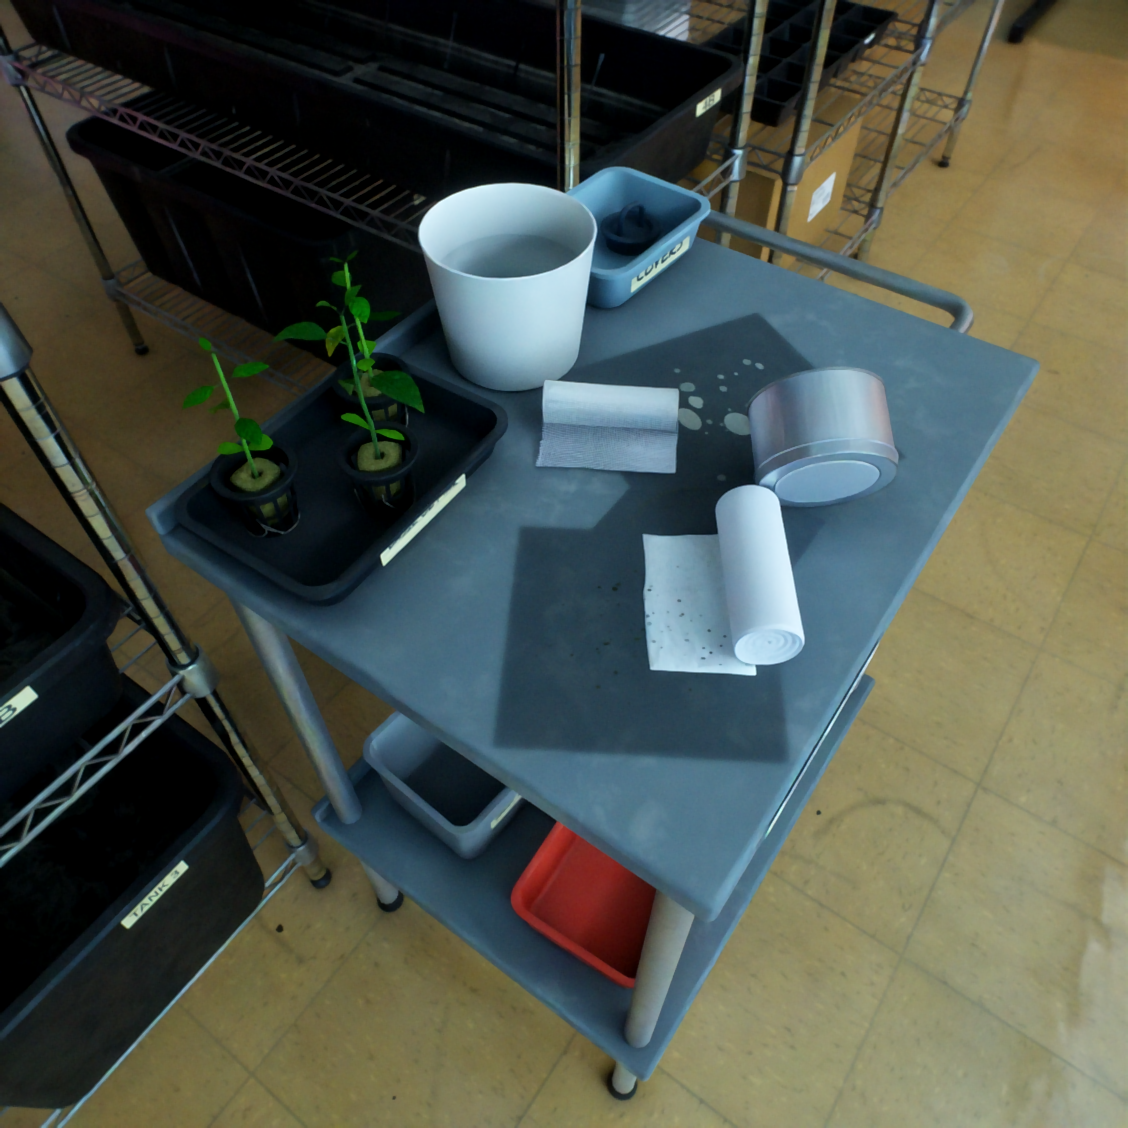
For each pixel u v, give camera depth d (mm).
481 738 515
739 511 573
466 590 583
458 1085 1102
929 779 1355
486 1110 1085
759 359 732
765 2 1152
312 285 1513
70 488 619
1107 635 1520
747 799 491
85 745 761
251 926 1223
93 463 1795
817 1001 1160
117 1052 971
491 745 512
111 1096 1096
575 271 636
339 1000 1164
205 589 1592
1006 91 2837
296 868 1160
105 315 2109
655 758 506
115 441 1835
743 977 1179
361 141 1213
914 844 1292
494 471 652
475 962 1193
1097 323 2071
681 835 478
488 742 513
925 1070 1110
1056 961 1190
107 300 2147
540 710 526
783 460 558
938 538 615
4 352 528
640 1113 1082
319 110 1219
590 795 493
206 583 1600
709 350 740
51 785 734
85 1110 1087
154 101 1762
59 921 1082
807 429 553
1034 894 1246
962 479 644
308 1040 1134
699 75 1228
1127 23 3176
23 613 838
